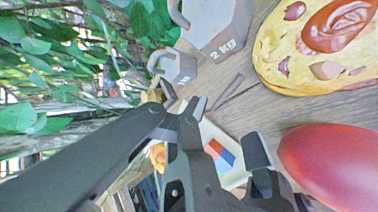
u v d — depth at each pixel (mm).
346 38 64
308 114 100
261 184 67
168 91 210
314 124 81
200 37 100
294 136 80
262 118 126
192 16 101
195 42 105
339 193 55
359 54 64
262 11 106
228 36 95
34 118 585
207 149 152
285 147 82
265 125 126
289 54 84
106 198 868
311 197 113
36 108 852
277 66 91
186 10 104
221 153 146
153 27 512
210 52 113
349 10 61
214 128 162
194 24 101
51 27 567
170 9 82
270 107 119
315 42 72
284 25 82
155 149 286
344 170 54
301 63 81
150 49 1445
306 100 99
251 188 67
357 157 53
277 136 120
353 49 65
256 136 90
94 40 1000
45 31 562
